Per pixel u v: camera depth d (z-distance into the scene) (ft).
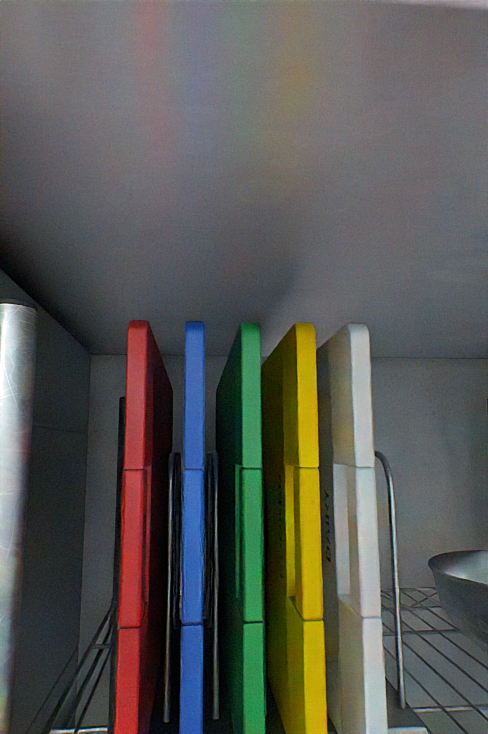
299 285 1.625
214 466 1.376
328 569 1.274
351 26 0.638
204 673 1.515
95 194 1.044
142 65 0.699
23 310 0.895
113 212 1.123
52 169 0.952
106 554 2.633
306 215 1.142
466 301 1.816
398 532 2.797
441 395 2.939
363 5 0.608
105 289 1.654
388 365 2.935
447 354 2.823
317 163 0.937
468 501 2.861
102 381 2.762
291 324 2.127
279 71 0.711
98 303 1.809
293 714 1.097
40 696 1.775
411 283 1.615
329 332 2.276
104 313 1.940
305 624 1.009
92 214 1.132
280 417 1.290
